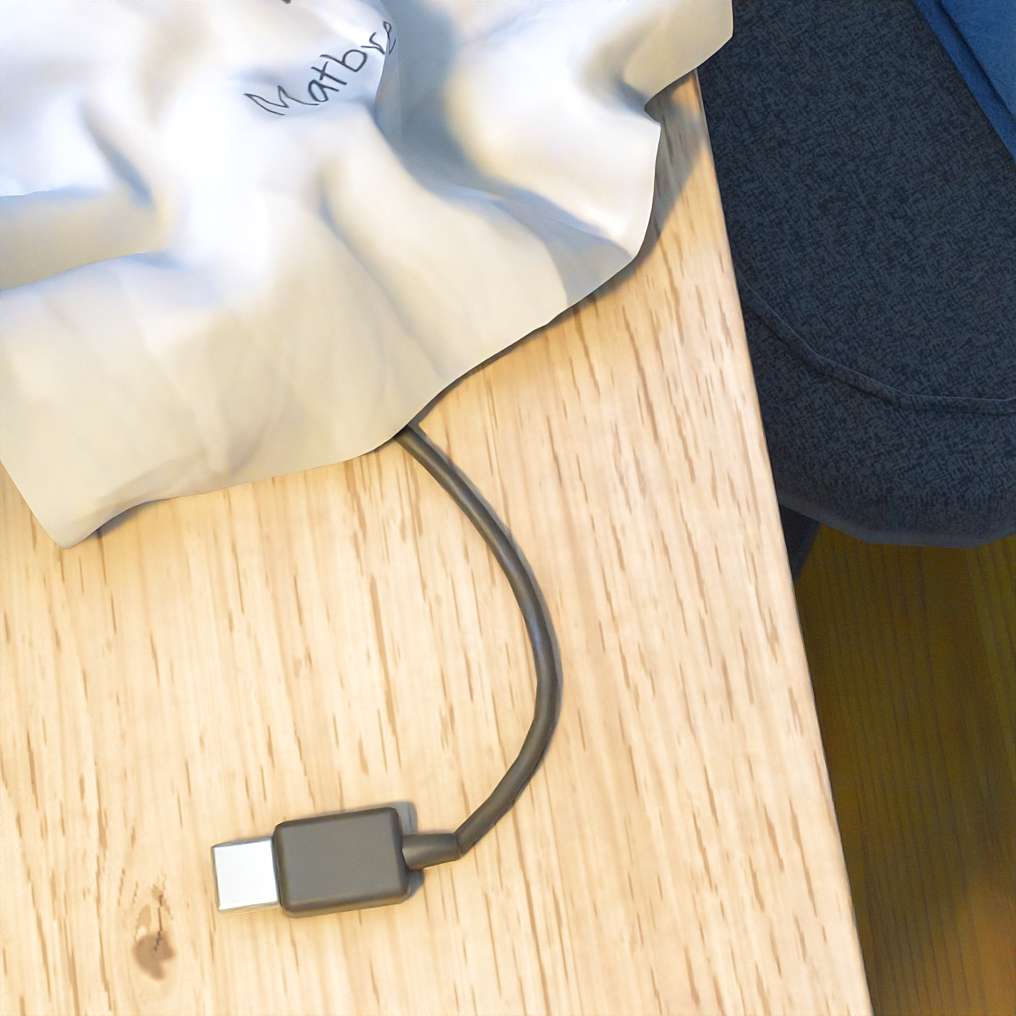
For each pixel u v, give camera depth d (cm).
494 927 48.6
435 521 51.0
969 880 123.2
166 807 49.3
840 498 81.8
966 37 82.6
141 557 50.8
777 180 82.9
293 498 51.2
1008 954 122.2
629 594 50.6
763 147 83.3
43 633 50.3
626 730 49.8
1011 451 80.9
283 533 51.0
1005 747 125.2
